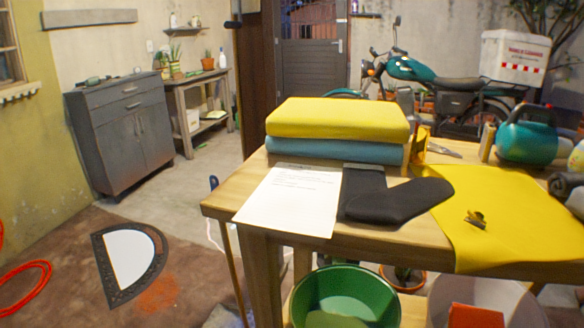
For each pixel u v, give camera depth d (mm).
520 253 278
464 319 668
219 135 3217
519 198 392
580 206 297
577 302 847
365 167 519
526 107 457
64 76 1526
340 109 600
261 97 853
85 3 1529
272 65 859
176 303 1119
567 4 2097
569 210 337
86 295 1101
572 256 252
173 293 1171
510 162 499
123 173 1863
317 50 3658
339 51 3540
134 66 2135
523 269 281
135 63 2138
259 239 481
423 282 979
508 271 350
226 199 445
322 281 918
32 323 894
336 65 3648
